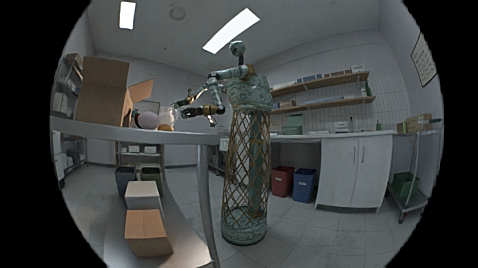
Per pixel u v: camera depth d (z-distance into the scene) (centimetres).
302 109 172.8
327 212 84.8
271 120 221.5
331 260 25.4
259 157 83.0
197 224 77.8
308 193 115.2
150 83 34.8
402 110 59.2
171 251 26.4
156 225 32.7
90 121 13.8
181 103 78.8
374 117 97.4
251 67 67.4
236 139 198.8
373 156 63.1
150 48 164.5
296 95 189.9
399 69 53.7
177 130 264.0
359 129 112.9
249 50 218.9
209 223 33.1
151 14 87.2
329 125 147.8
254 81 79.6
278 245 55.9
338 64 136.0
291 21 132.8
